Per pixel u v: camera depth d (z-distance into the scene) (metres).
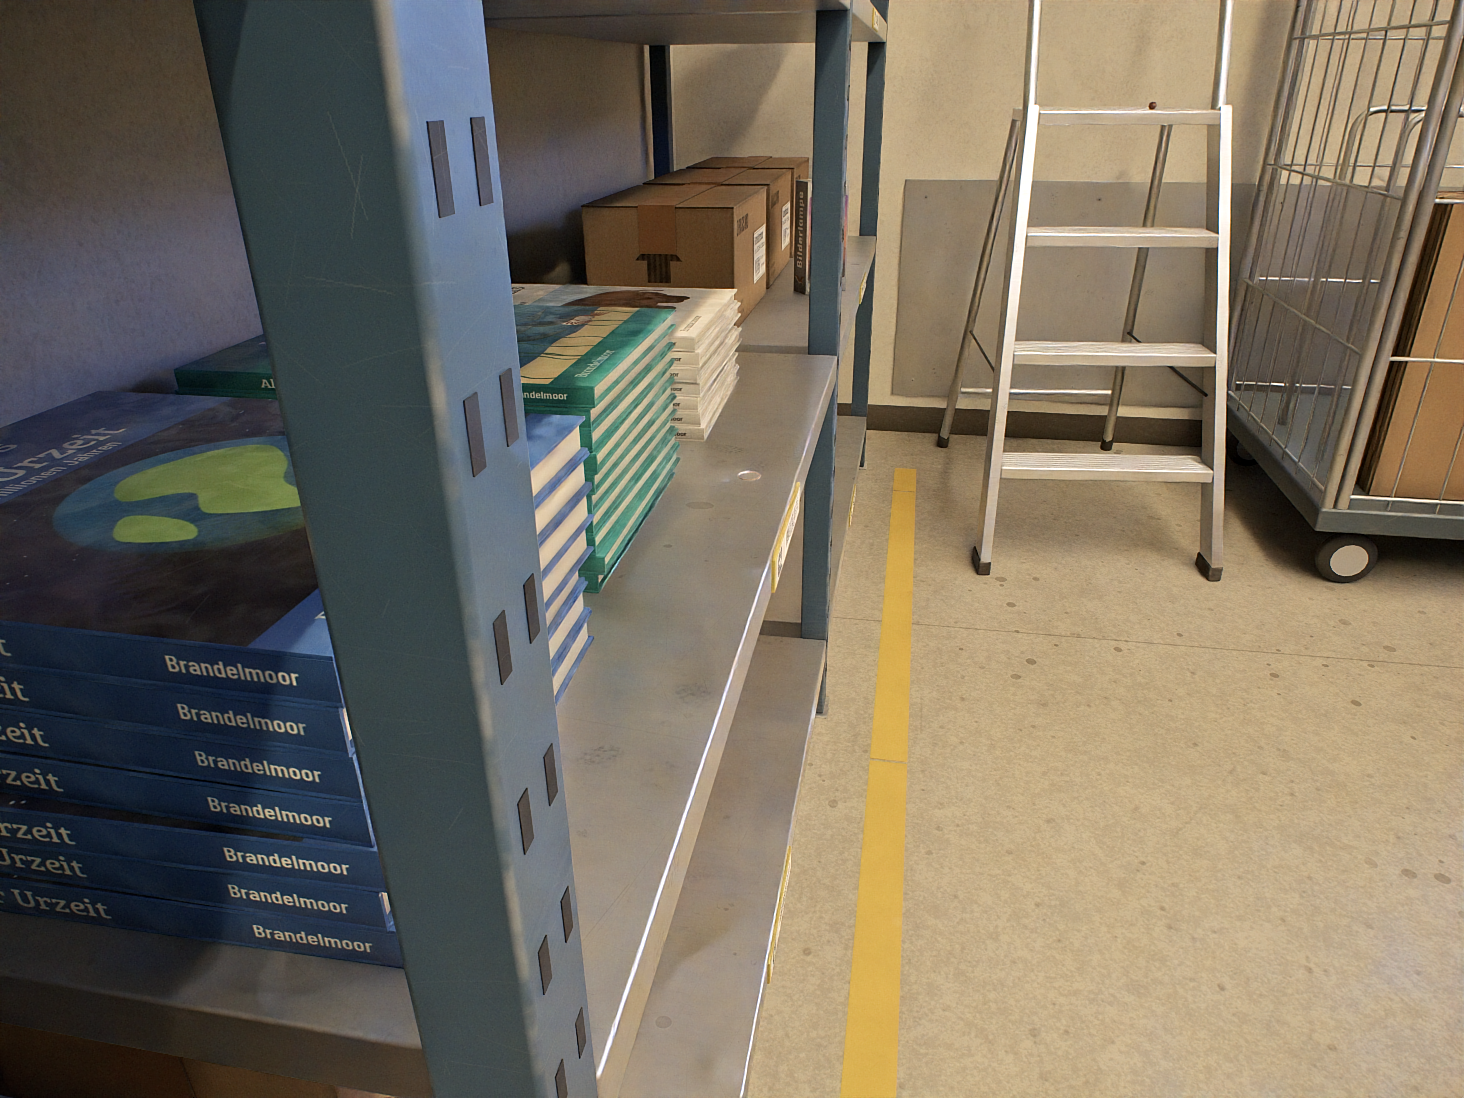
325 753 0.324
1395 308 1.501
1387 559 1.842
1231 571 1.803
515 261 1.443
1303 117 2.070
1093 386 2.390
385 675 0.212
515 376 0.214
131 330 0.737
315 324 0.179
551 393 0.579
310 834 0.343
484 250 0.194
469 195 0.185
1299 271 2.196
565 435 0.494
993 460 1.758
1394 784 1.256
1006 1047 0.921
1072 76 2.116
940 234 2.302
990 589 1.749
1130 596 1.720
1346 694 1.441
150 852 0.358
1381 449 1.666
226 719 0.327
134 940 0.379
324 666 0.307
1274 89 2.058
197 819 0.352
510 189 1.406
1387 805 1.220
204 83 0.792
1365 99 2.035
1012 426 2.469
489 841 0.228
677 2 0.897
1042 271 2.296
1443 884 1.099
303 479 0.194
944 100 2.181
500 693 0.218
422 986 0.256
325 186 0.167
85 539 0.385
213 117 0.805
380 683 0.213
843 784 1.270
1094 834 1.181
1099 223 2.229
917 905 1.082
